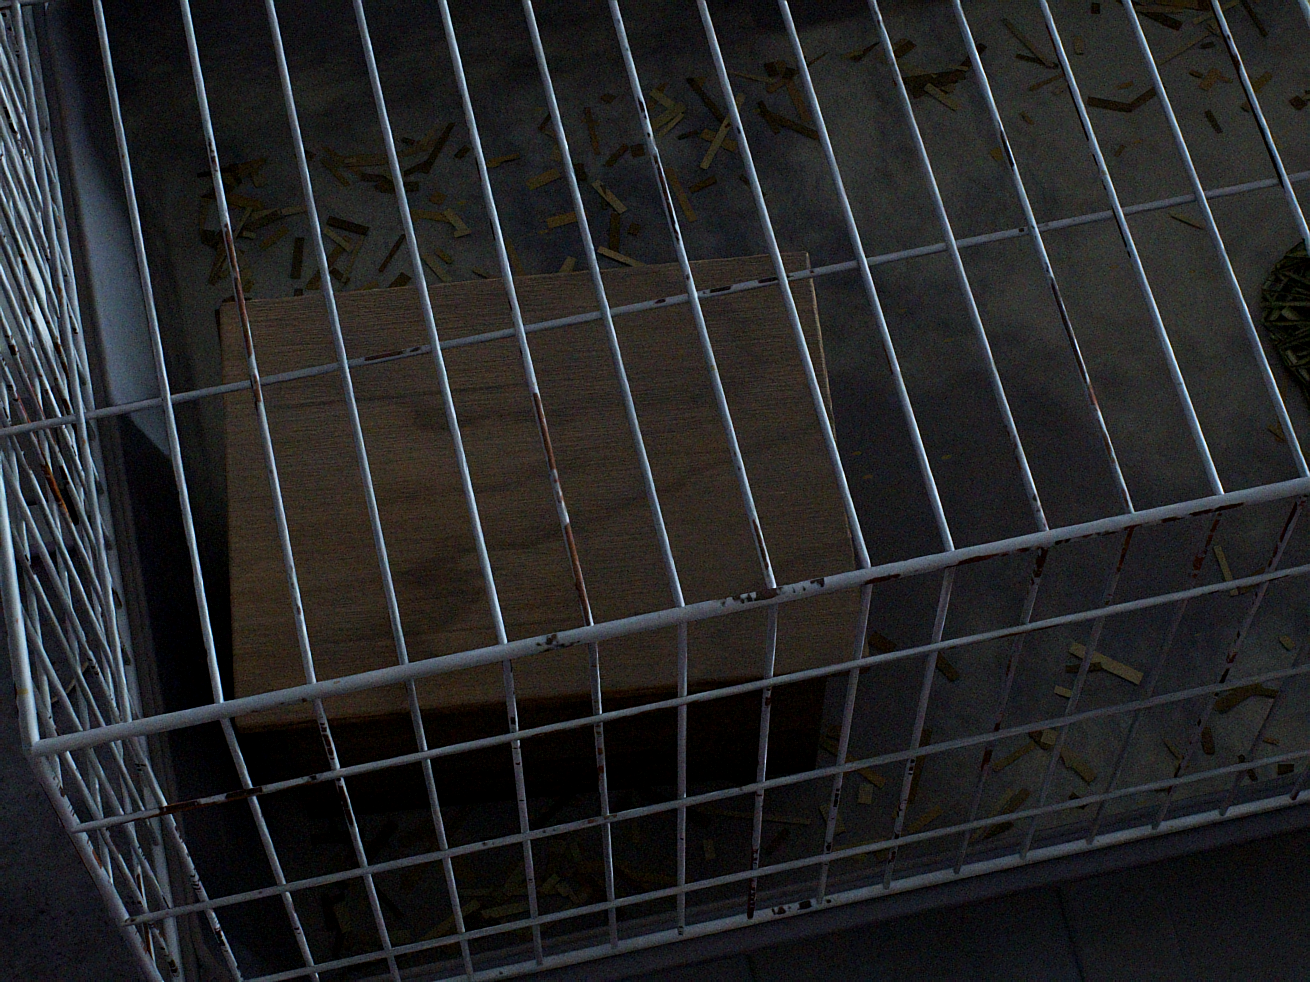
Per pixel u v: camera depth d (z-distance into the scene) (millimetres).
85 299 1084
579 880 1091
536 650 725
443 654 995
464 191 1237
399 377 1047
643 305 774
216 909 994
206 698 1063
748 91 1261
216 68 1217
